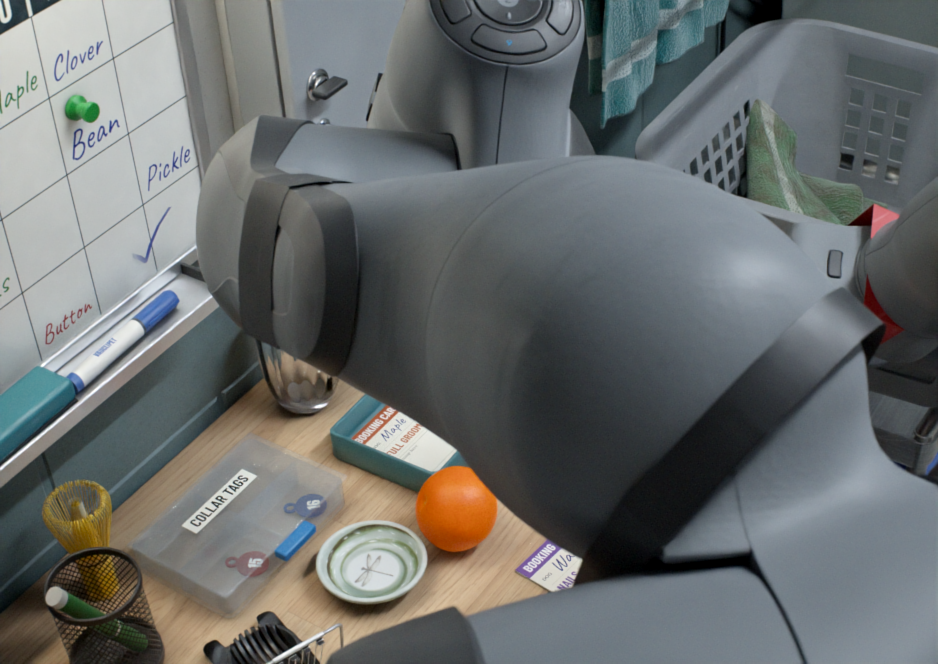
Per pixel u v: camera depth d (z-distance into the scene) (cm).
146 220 123.1
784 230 155.1
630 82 165.7
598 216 35.4
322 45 126.1
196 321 123.3
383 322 45.5
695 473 31.7
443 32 62.1
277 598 123.5
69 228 115.2
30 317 114.4
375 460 133.6
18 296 112.5
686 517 31.6
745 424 31.5
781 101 195.5
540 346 33.3
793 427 32.6
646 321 32.3
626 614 30.2
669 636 29.4
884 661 28.8
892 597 30.1
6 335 112.6
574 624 30.2
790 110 196.4
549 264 34.8
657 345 32.1
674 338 32.1
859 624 29.5
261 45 123.3
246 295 54.0
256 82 126.3
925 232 87.1
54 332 117.4
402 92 67.9
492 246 38.3
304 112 127.1
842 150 197.0
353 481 134.7
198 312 123.1
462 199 44.0
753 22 236.6
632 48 166.1
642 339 32.2
